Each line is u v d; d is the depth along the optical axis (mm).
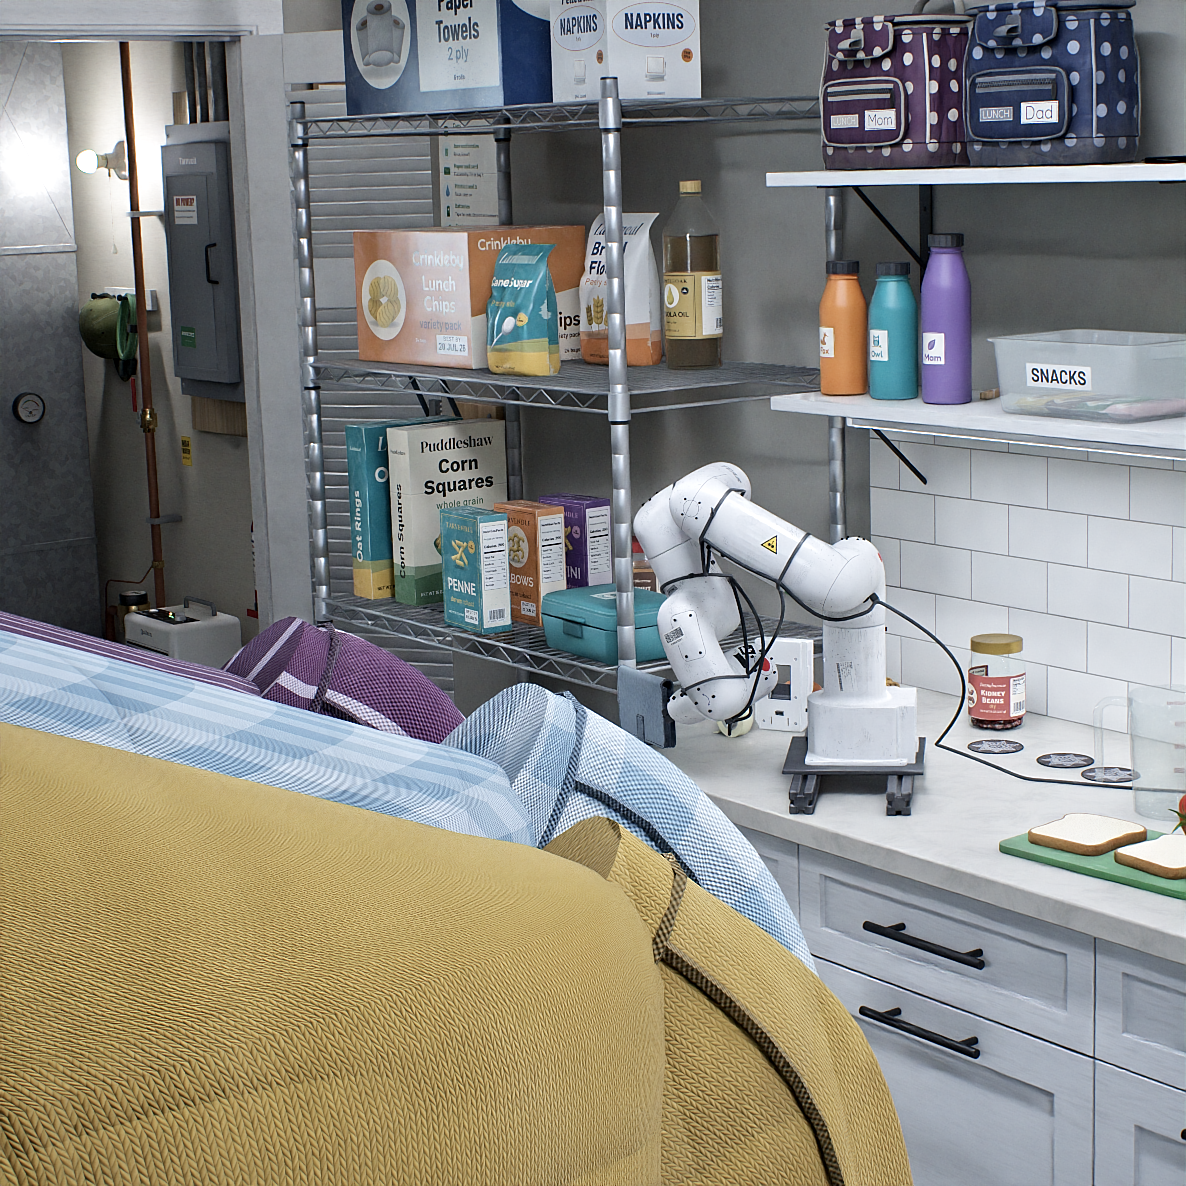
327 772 331
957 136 3249
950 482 3505
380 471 4085
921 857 2754
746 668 3070
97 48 6965
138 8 5661
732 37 3779
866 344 3432
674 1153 260
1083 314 3268
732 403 3900
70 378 7101
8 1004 196
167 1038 206
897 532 3611
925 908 2808
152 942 206
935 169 3124
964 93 3146
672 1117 260
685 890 263
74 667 310
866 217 3587
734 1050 265
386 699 435
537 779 362
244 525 6619
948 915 2777
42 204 6979
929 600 3574
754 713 3488
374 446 4072
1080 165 3037
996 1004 2721
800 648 3347
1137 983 2552
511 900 237
